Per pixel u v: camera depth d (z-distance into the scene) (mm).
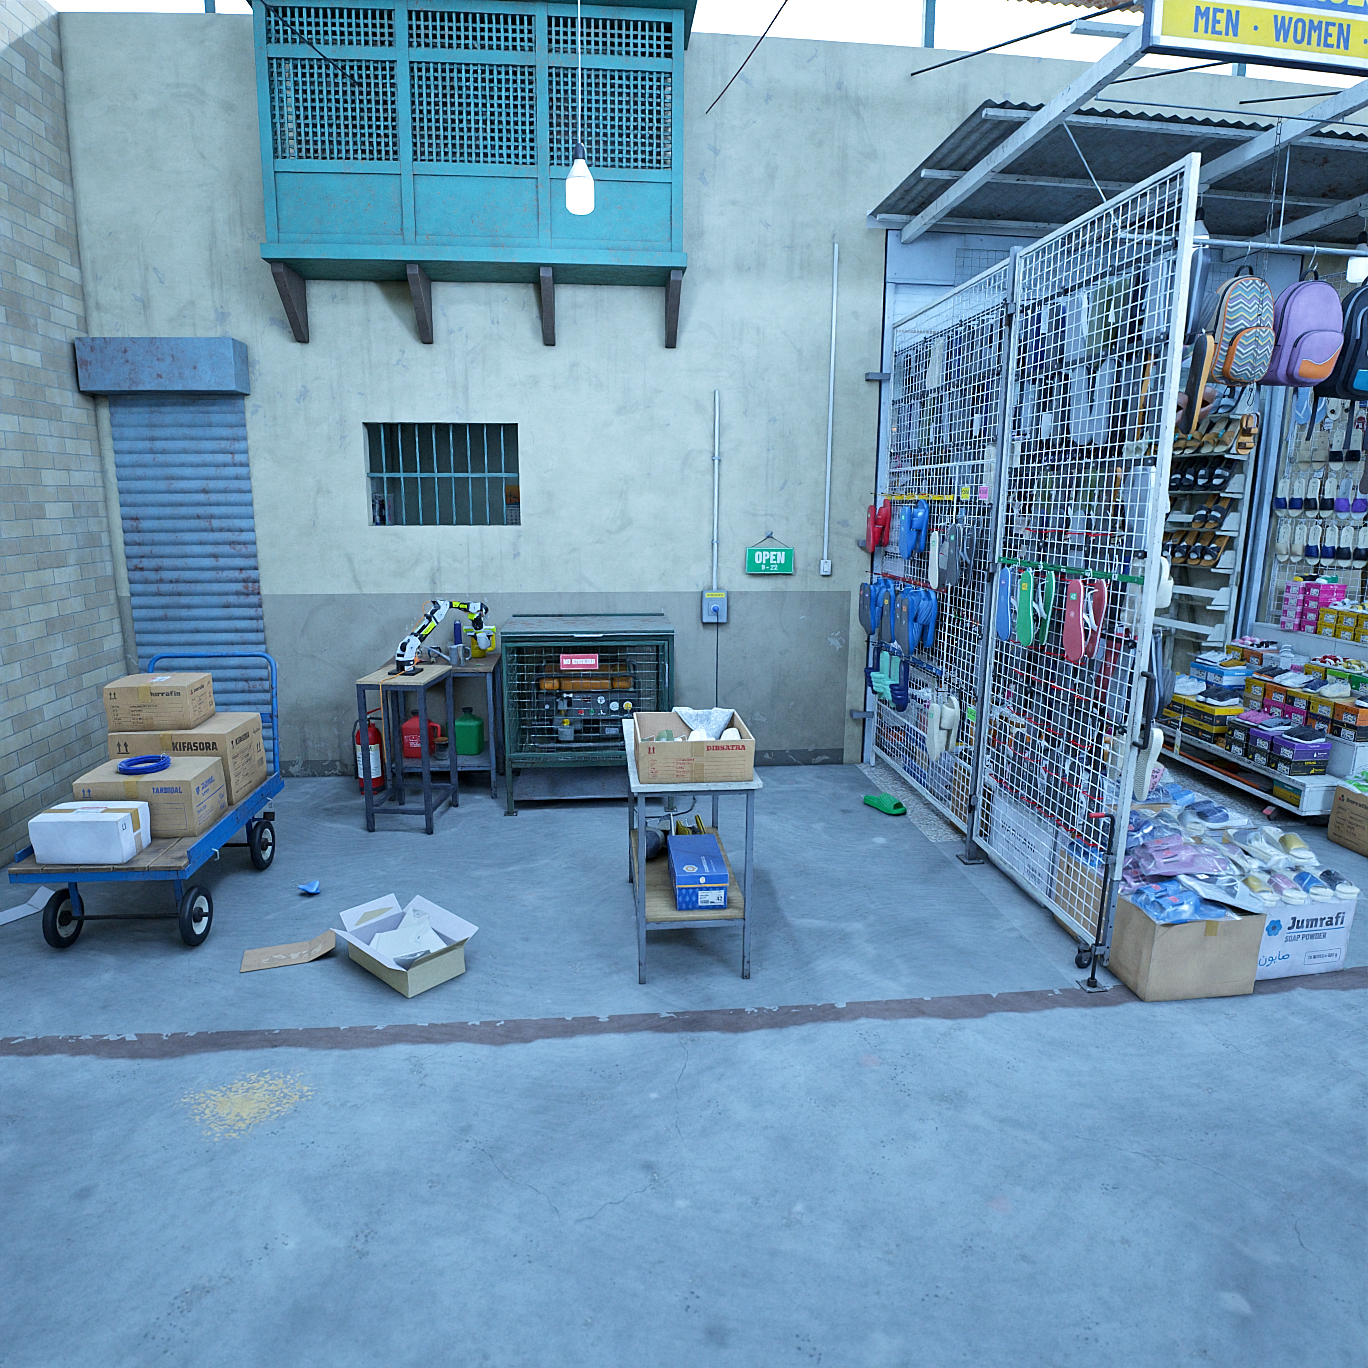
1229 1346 1725
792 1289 1880
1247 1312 1800
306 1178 2180
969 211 4902
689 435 5185
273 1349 1720
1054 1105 2469
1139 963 3011
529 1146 2309
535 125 4388
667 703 4703
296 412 4938
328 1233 2013
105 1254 1930
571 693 5091
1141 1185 2165
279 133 4276
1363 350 3582
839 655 5567
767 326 5096
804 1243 2002
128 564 5006
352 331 4877
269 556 5090
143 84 4503
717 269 5001
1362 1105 2439
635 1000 3004
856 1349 1739
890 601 4798
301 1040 2752
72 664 4589
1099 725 3195
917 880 3970
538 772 5253
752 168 4903
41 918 3518
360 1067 2625
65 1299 1810
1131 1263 1934
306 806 4872
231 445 4929
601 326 5005
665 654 4647
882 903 3742
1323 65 2464
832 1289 1880
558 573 5281
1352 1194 2114
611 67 4352
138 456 4896
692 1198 2137
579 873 4030
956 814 4581
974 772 4092
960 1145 2316
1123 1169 2220
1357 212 4282
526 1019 2887
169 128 4562
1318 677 4977
